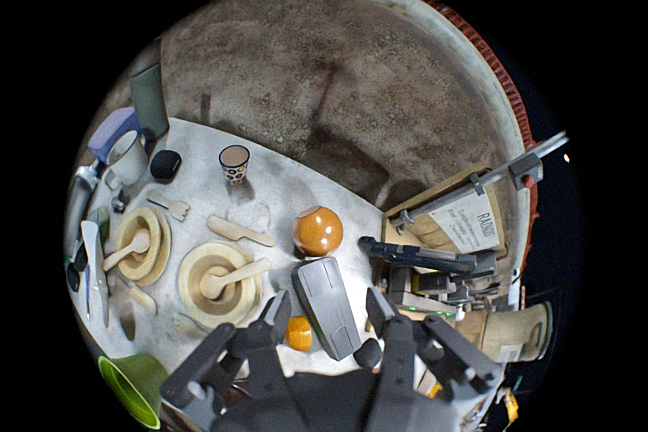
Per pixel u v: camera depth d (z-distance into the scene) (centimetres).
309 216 20.3
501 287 212.3
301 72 41.6
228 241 20.8
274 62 35.9
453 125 45.2
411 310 32.2
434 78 29.1
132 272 8.9
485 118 29.9
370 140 68.9
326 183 32.4
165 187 16.4
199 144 20.9
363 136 67.4
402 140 65.3
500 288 217.9
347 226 31.8
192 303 13.4
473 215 24.1
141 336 7.9
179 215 17.0
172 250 15.8
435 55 17.8
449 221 29.3
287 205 26.9
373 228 35.2
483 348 33.9
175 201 17.3
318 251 20.8
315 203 29.7
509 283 181.0
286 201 27.0
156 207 15.1
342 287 20.2
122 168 7.1
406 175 84.3
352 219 32.9
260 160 26.7
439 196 24.5
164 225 14.9
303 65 38.0
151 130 11.5
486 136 38.0
